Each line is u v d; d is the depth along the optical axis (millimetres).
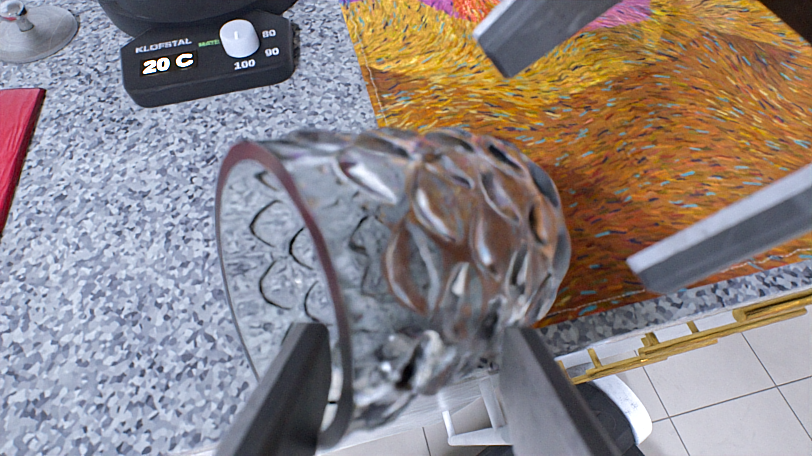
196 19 302
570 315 212
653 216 238
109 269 234
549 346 206
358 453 983
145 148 275
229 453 63
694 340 442
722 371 1045
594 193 247
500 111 278
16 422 197
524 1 106
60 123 287
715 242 77
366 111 284
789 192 71
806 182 69
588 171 254
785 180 71
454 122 275
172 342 213
